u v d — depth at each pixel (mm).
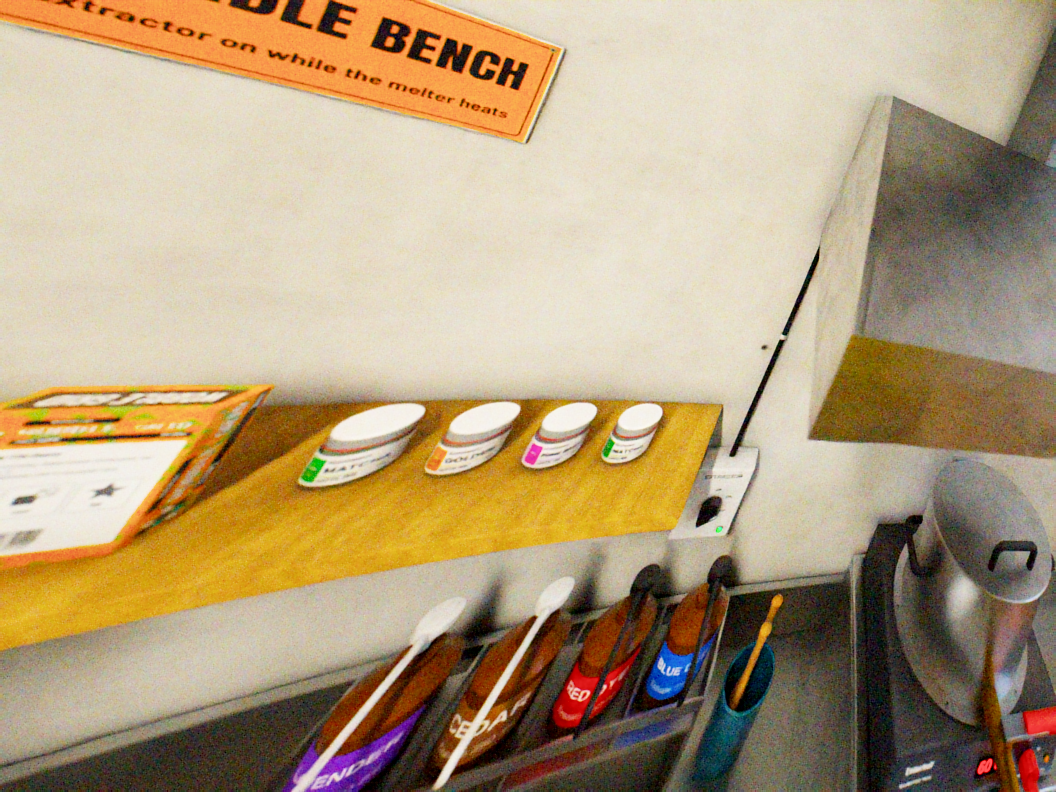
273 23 543
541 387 686
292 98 560
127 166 543
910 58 787
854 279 383
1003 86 868
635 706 693
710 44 672
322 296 598
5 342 550
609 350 706
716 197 715
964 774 658
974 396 374
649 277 704
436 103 586
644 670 723
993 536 747
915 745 626
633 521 577
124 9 521
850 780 646
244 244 573
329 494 535
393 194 596
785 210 757
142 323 568
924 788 634
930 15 786
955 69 823
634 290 700
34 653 605
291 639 664
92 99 531
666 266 709
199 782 655
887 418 346
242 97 552
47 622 450
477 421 577
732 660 843
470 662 718
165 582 468
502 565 720
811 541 902
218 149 554
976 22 821
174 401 476
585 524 559
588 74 630
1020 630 693
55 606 452
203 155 553
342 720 581
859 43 750
